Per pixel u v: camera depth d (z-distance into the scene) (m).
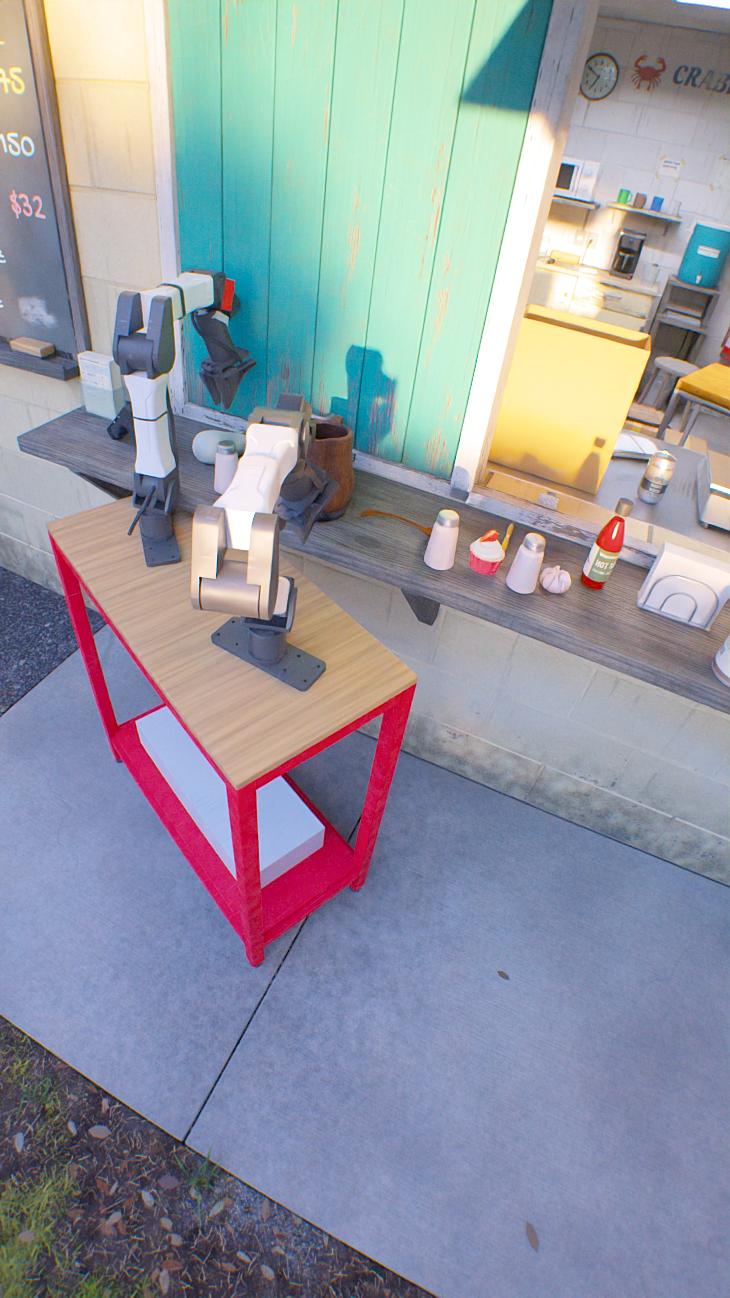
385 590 1.584
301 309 1.227
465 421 1.220
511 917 1.570
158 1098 1.176
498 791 1.880
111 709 1.632
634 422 3.268
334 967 1.430
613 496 1.452
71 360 1.544
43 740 1.812
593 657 1.044
